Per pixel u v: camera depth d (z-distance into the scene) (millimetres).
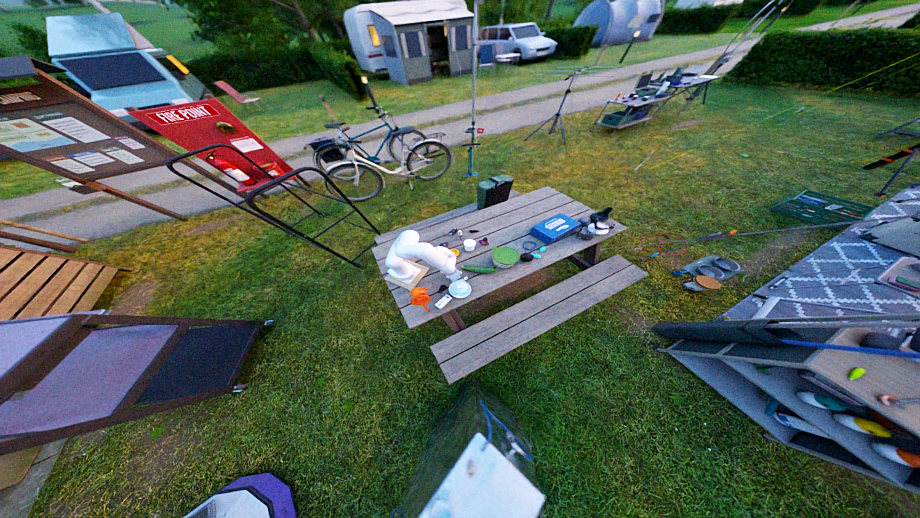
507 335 1131
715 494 941
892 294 1467
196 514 852
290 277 2004
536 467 1046
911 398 663
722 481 964
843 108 3578
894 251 1689
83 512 1062
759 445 1037
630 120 3458
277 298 1851
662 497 953
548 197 1530
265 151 2498
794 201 1955
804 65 4120
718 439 1062
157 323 1021
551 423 1153
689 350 1173
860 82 3791
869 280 1545
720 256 1790
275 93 9047
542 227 1204
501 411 1036
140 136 1946
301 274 2017
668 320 1470
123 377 951
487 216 1429
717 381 1147
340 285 1883
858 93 3858
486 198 1660
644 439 1083
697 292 1586
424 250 712
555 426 1139
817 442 932
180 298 1932
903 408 649
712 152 2950
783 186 2324
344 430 1199
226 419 1277
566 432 1123
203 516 861
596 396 1209
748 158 2726
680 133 3431
